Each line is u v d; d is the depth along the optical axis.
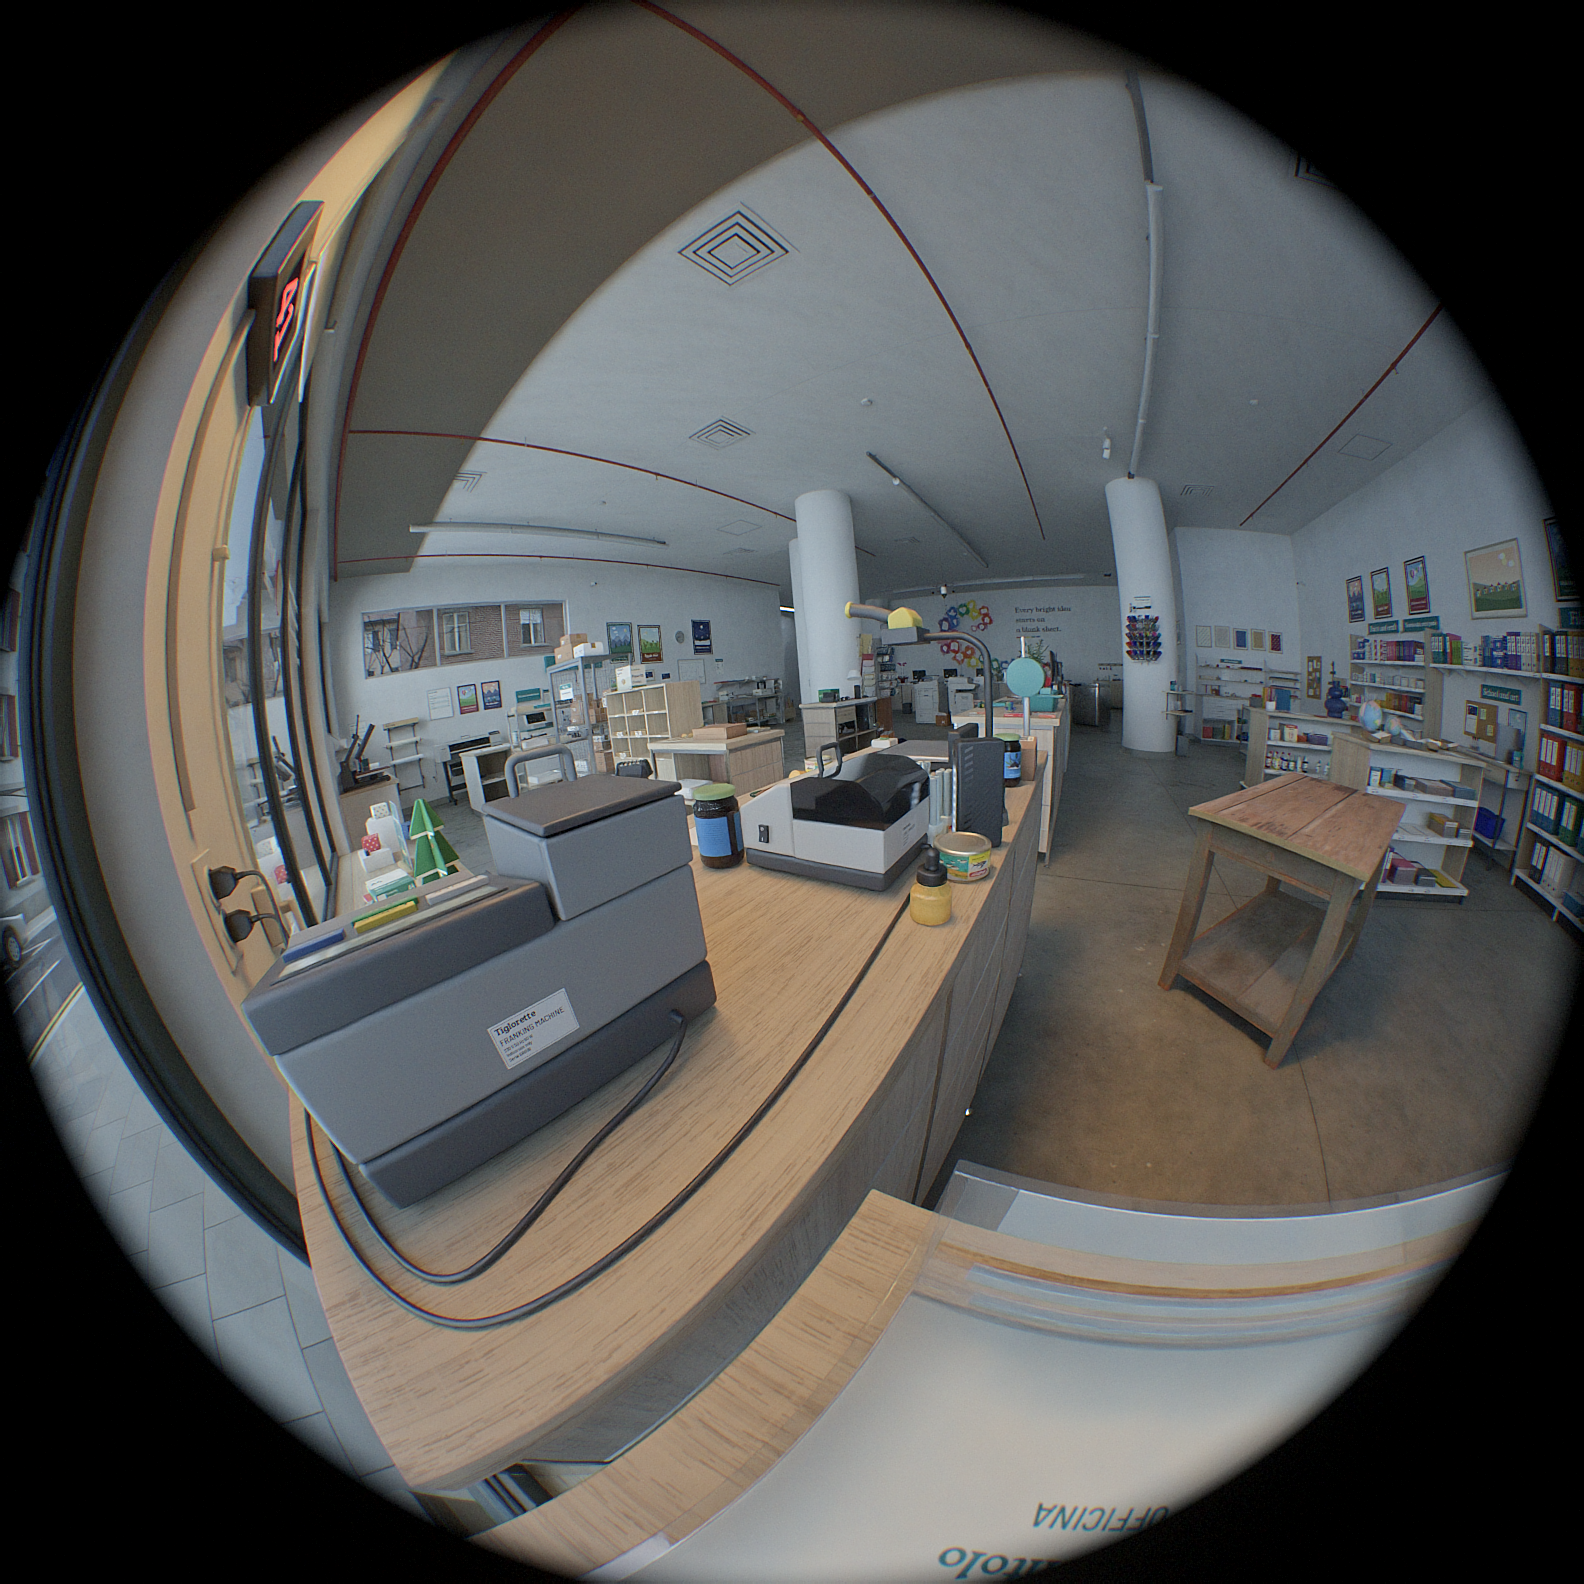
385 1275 0.084
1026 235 1.079
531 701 7.683
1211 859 1.171
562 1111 0.246
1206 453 2.997
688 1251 0.161
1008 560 9.976
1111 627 12.139
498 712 7.145
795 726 12.245
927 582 13.137
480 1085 0.199
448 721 6.356
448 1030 0.187
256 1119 0.167
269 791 0.889
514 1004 0.225
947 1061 0.566
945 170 0.714
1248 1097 0.712
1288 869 0.819
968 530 7.798
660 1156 0.228
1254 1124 0.616
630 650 9.458
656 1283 0.139
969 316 2.047
